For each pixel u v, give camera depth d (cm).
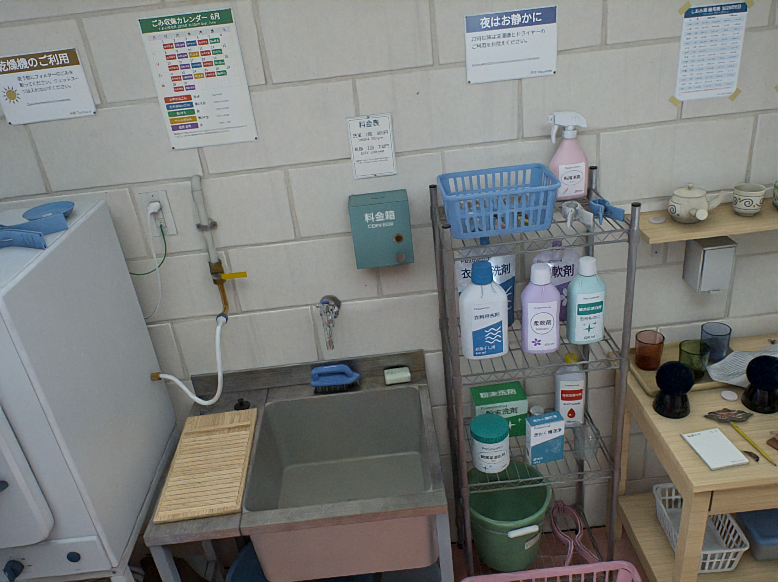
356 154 160.3
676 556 160.5
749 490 146.3
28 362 115.5
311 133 157.9
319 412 185.9
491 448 170.9
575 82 155.1
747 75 156.2
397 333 185.2
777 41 152.9
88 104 152.2
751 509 149.9
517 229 143.4
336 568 156.1
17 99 150.9
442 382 193.7
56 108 152.3
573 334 161.4
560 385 182.4
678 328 188.5
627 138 162.0
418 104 156.0
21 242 128.9
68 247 134.1
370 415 187.1
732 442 151.3
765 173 167.8
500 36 149.3
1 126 154.0
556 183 140.5
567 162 155.3
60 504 130.7
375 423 188.3
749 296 184.6
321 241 171.1
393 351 187.9
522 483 204.2
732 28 150.9
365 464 190.8
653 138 162.3
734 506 148.4
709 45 152.4
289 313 180.6
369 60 150.8
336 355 187.8
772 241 176.9
